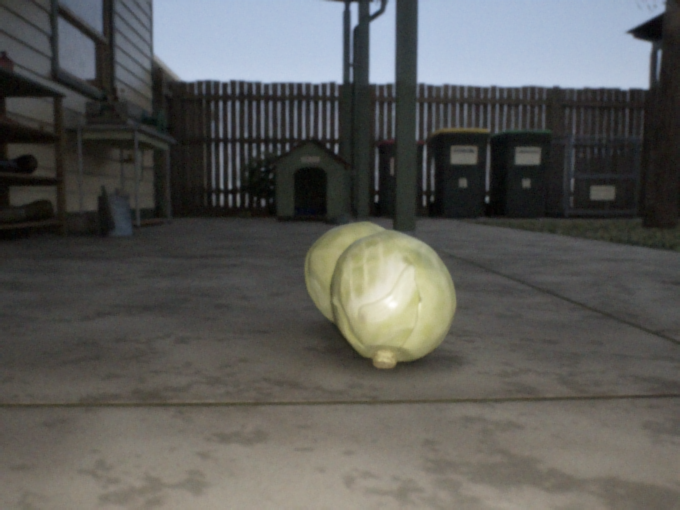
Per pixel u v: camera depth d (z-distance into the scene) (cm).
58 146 328.6
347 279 70.4
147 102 646.4
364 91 457.5
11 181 329.6
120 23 549.0
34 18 372.6
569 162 704.1
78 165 425.8
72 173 439.8
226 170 776.0
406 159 260.0
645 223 473.5
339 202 576.7
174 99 751.8
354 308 68.9
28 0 365.7
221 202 779.6
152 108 665.5
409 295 67.0
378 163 786.2
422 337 68.2
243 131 772.5
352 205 673.1
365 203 465.8
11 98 345.4
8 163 274.8
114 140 500.4
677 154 459.2
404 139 259.2
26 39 362.0
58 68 408.0
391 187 691.9
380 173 719.9
